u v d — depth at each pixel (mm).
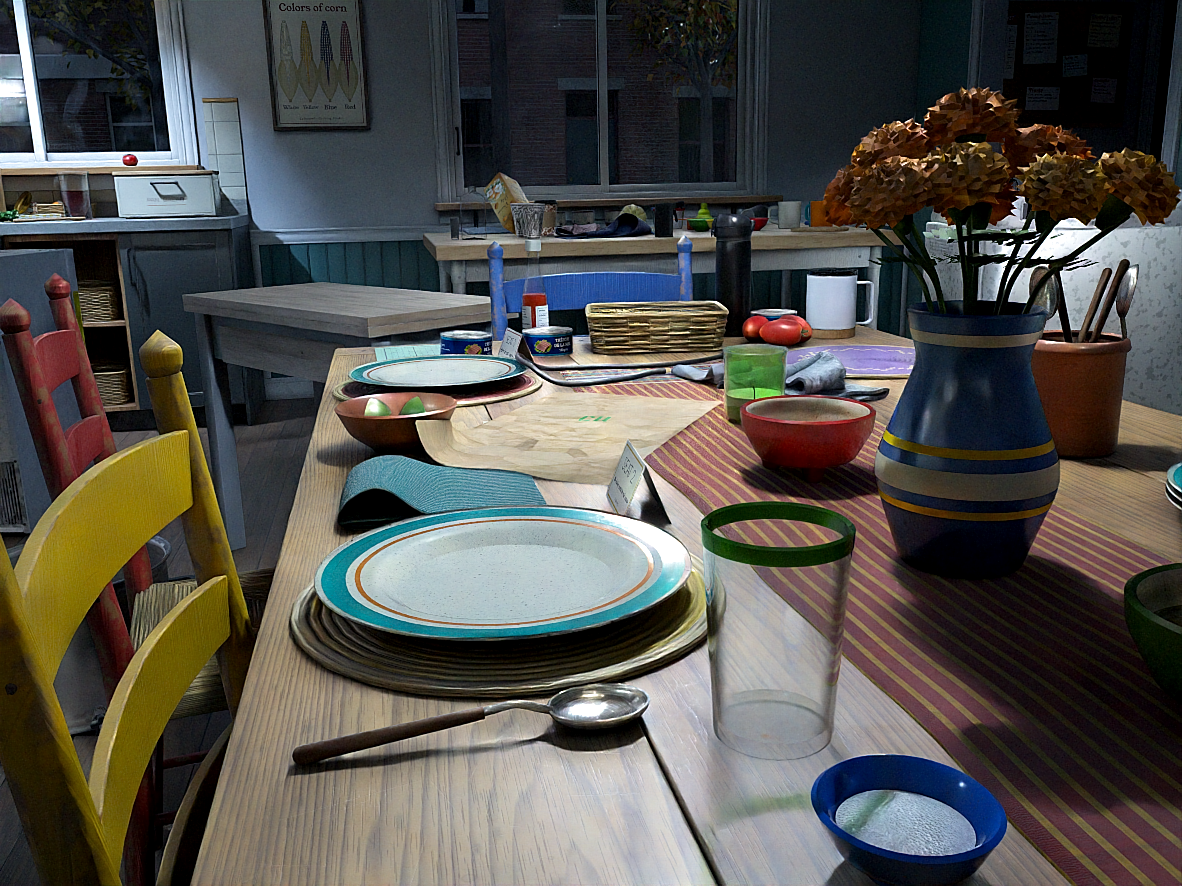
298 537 858
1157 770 494
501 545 793
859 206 664
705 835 455
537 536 797
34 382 1127
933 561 736
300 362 2579
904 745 524
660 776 501
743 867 434
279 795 492
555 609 674
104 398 4613
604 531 785
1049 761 503
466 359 1577
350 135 5080
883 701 569
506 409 1332
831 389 1330
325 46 4965
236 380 4641
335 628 664
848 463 1038
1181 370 2950
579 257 3234
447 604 686
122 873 1626
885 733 536
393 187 5175
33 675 480
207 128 4944
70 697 2015
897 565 762
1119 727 533
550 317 5467
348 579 697
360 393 1425
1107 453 1045
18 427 3162
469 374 1524
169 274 4489
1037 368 1047
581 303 2129
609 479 1000
